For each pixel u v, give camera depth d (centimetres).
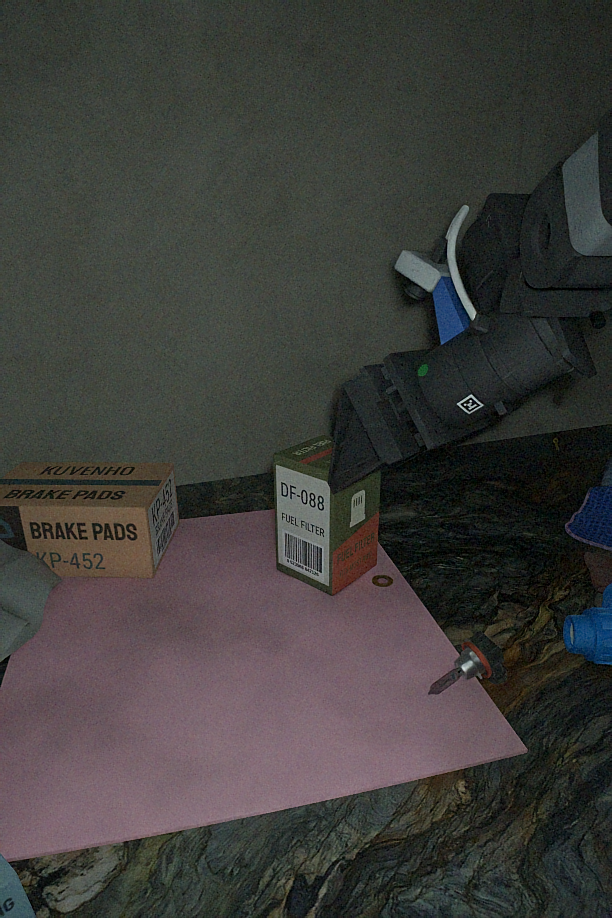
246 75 66.4
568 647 44.2
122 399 74.7
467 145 78.0
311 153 71.8
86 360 71.6
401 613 50.0
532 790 33.9
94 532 53.5
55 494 55.1
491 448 88.4
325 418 85.1
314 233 75.4
